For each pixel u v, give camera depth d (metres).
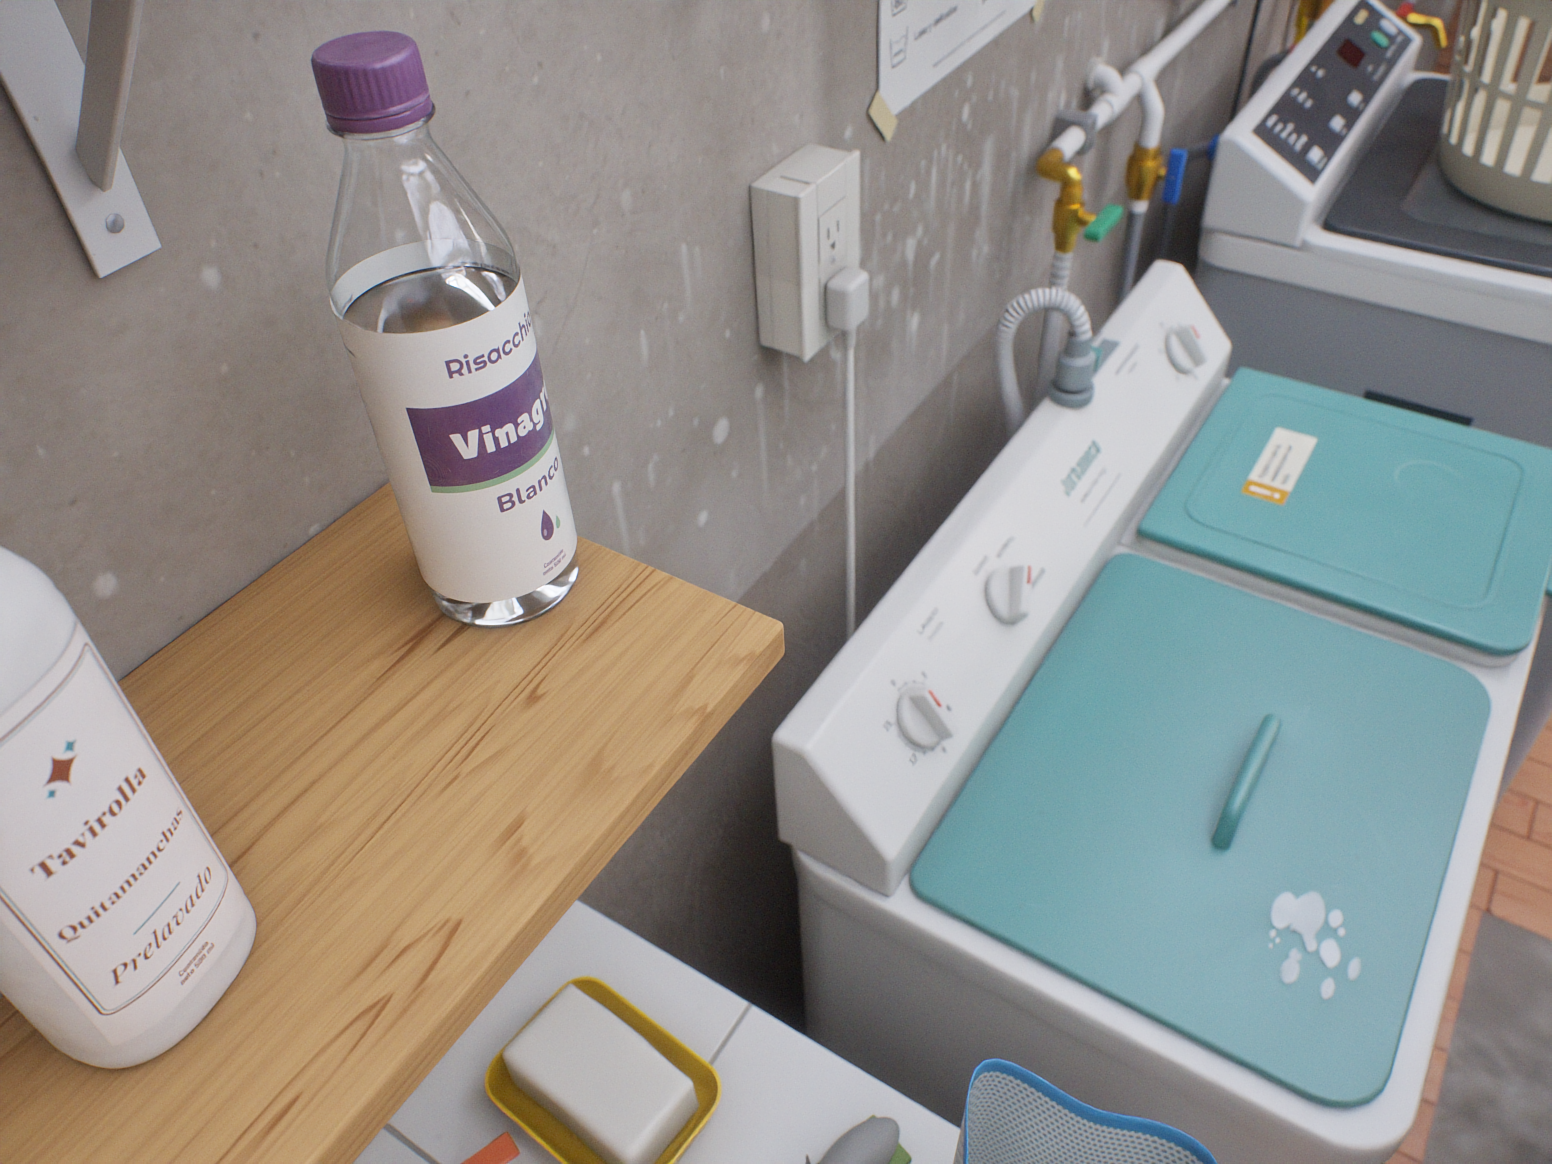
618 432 0.738
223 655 0.501
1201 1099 0.791
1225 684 1.003
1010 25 1.024
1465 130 1.378
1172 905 0.855
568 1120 0.704
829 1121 0.725
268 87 0.465
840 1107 0.730
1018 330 1.314
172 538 0.496
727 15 0.692
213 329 0.480
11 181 0.399
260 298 0.493
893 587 0.942
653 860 0.986
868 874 0.873
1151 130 1.304
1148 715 0.983
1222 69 1.673
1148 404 1.183
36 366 0.426
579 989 0.776
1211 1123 0.807
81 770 0.311
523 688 0.479
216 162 0.457
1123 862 0.882
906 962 0.911
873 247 0.947
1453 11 2.219
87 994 0.339
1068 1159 0.593
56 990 0.335
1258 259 1.406
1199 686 1.003
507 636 0.501
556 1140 0.719
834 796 0.837
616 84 0.632
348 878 0.417
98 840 0.321
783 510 0.970
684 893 1.064
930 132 0.962
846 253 0.822
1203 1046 0.788
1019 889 0.870
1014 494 1.027
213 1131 0.355
